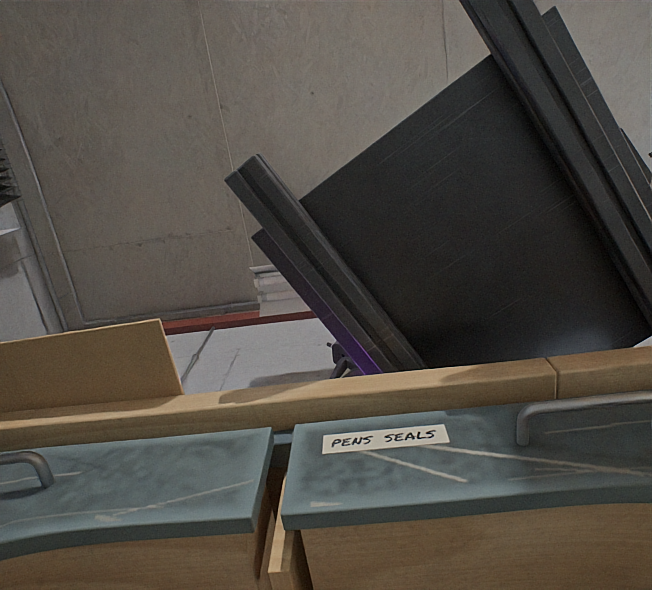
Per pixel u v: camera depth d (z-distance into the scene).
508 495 0.337
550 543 0.356
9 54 2.329
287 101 2.360
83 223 2.617
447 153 0.482
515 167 0.484
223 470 0.404
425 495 0.347
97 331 0.487
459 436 0.402
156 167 2.496
